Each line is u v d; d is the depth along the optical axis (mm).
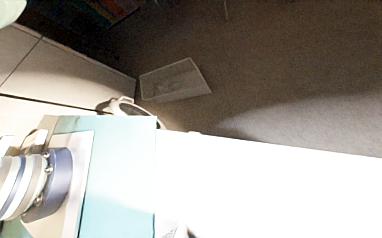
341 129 567
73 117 478
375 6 690
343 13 756
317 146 584
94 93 1132
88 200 250
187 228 147
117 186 226
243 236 121
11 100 669
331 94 633
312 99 664
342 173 107
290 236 107
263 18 1045
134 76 1784
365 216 93
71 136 398
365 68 609
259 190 129
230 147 159
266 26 997
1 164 260
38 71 855
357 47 657
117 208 207
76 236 222
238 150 153
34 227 294
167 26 1901
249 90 856
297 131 642
